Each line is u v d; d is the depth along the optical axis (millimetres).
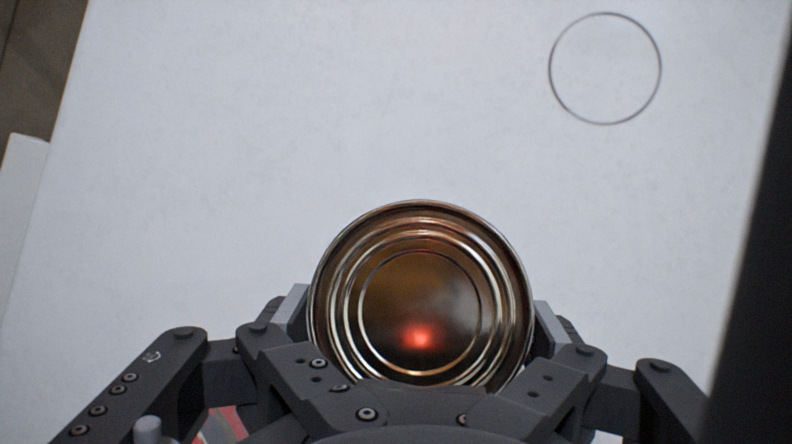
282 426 109
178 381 126
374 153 390
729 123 387
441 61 389
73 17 1251
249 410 145
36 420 394
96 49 391
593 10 387
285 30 389
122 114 391
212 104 390
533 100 388
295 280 391
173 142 391
